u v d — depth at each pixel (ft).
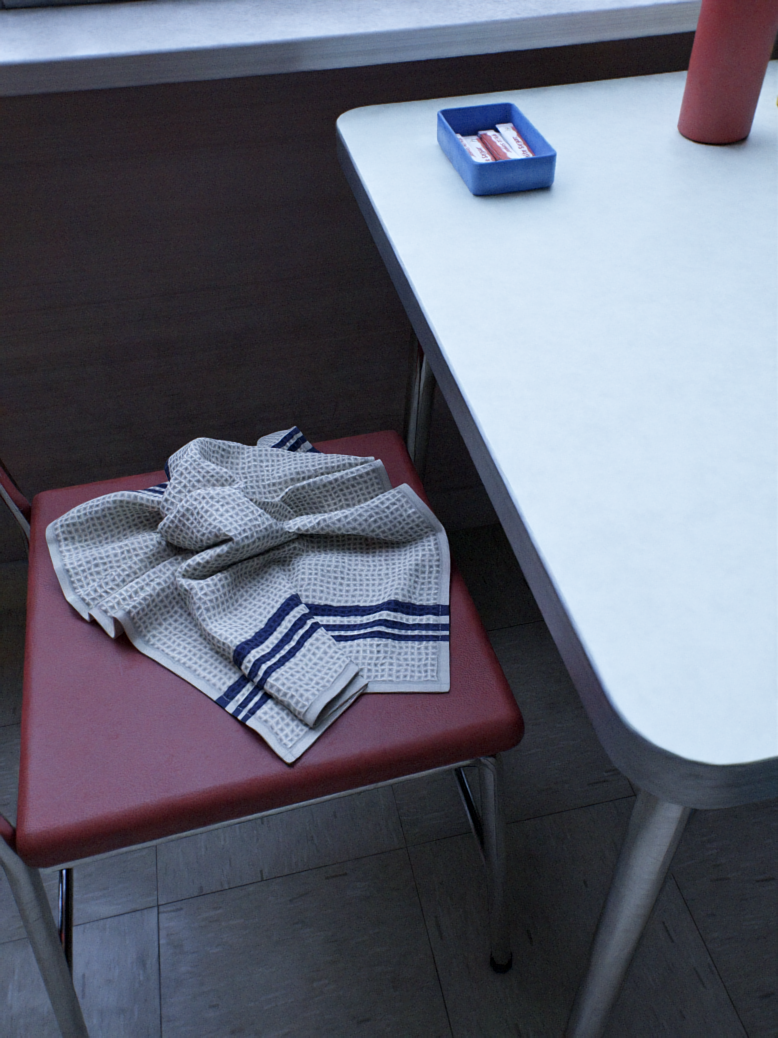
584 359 1.878
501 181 2.419
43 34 2.857
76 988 3.310
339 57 2.870
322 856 3.641
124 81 2.781
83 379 3.872
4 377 3.786
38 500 2.896
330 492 2.768
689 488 1.585
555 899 3.503
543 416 1.742
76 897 3.546
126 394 3.968
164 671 2.394
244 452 2.906
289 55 2.834
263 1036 3.183
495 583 4.683
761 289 2.064
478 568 4.762
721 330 1.946
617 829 3.703
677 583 1.426
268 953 3.379
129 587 2.534
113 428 4.071
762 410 1.742
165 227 3.510
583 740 4.003
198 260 3.629
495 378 1.836
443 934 3.415
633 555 1.471
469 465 4.715
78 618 2.532
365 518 2.642
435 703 2.305
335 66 2.887
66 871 2.923
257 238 3.622
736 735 1.227
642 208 2.371
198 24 2.919
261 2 3.085
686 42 3.491
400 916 3.466
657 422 1.721
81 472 4.194
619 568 1.451
